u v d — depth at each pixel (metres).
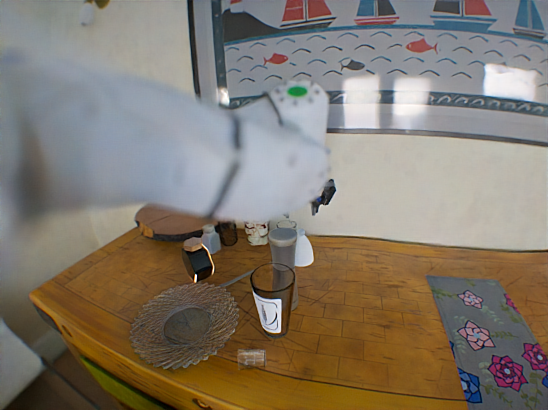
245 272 0.695
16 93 0.063
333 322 0.498
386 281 0.606
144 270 0.705
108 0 0.778
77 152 0.087
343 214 0.847
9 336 0.731
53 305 0.525
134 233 0.925
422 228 0.774
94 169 0.097
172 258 0.772
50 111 0.075
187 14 0.731
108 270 0.692
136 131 0.109
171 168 0.132
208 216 0.160
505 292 0.507
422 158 0.694
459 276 0.597
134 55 0.853
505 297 0.491
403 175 0.732
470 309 0.480
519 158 0.587
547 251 0.641
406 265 0.669
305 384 0.373
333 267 0.689
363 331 0.465
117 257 0.762
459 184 0.683
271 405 0.343
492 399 0.283
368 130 0.684
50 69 0.077
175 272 0.703
